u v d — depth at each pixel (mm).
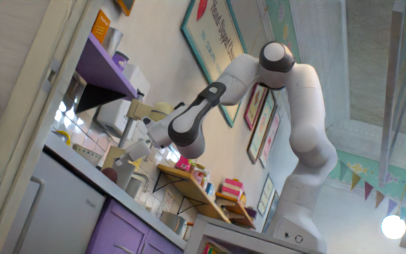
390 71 5021
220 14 5318
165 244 3262
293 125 2549
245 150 7226
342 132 11353
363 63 9025
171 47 4626
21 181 1876
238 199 6654
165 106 3370
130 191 3482
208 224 2389
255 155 7640
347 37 8505
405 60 8515
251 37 6320
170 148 5083
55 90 1888
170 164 5189
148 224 2989
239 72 2668
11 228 1982
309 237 2400
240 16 5848
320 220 11118
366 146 11247
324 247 2409
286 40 7618
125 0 3725
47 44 1860
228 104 2662
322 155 2488
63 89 1952
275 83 2705
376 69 9051
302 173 2525
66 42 1900
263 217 8964
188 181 4969
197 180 5270
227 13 5466
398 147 11075
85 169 2253
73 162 2164
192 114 2563
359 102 10318
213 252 6941
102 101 3562
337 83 9854
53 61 1862
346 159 11304
